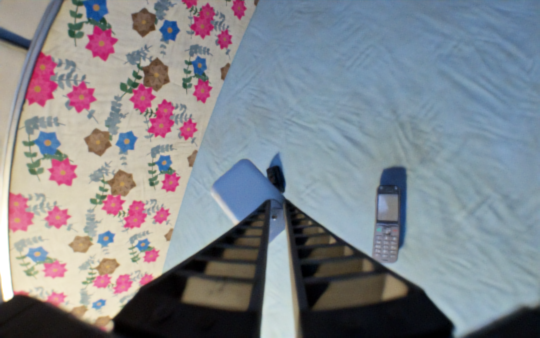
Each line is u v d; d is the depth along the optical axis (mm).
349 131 408
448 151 276
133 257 559
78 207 398
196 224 614
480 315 156
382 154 354
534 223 150
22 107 266
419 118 324
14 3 302
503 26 230
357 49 438
